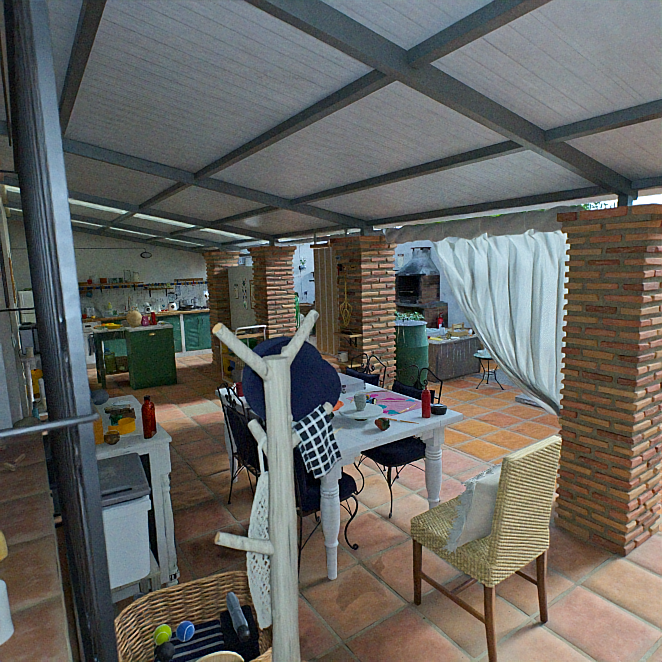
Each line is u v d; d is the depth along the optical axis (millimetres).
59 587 1025
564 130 2080
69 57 2032
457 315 10017
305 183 3587
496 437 4538
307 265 11190
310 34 1488
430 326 9972
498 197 3314
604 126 1942
